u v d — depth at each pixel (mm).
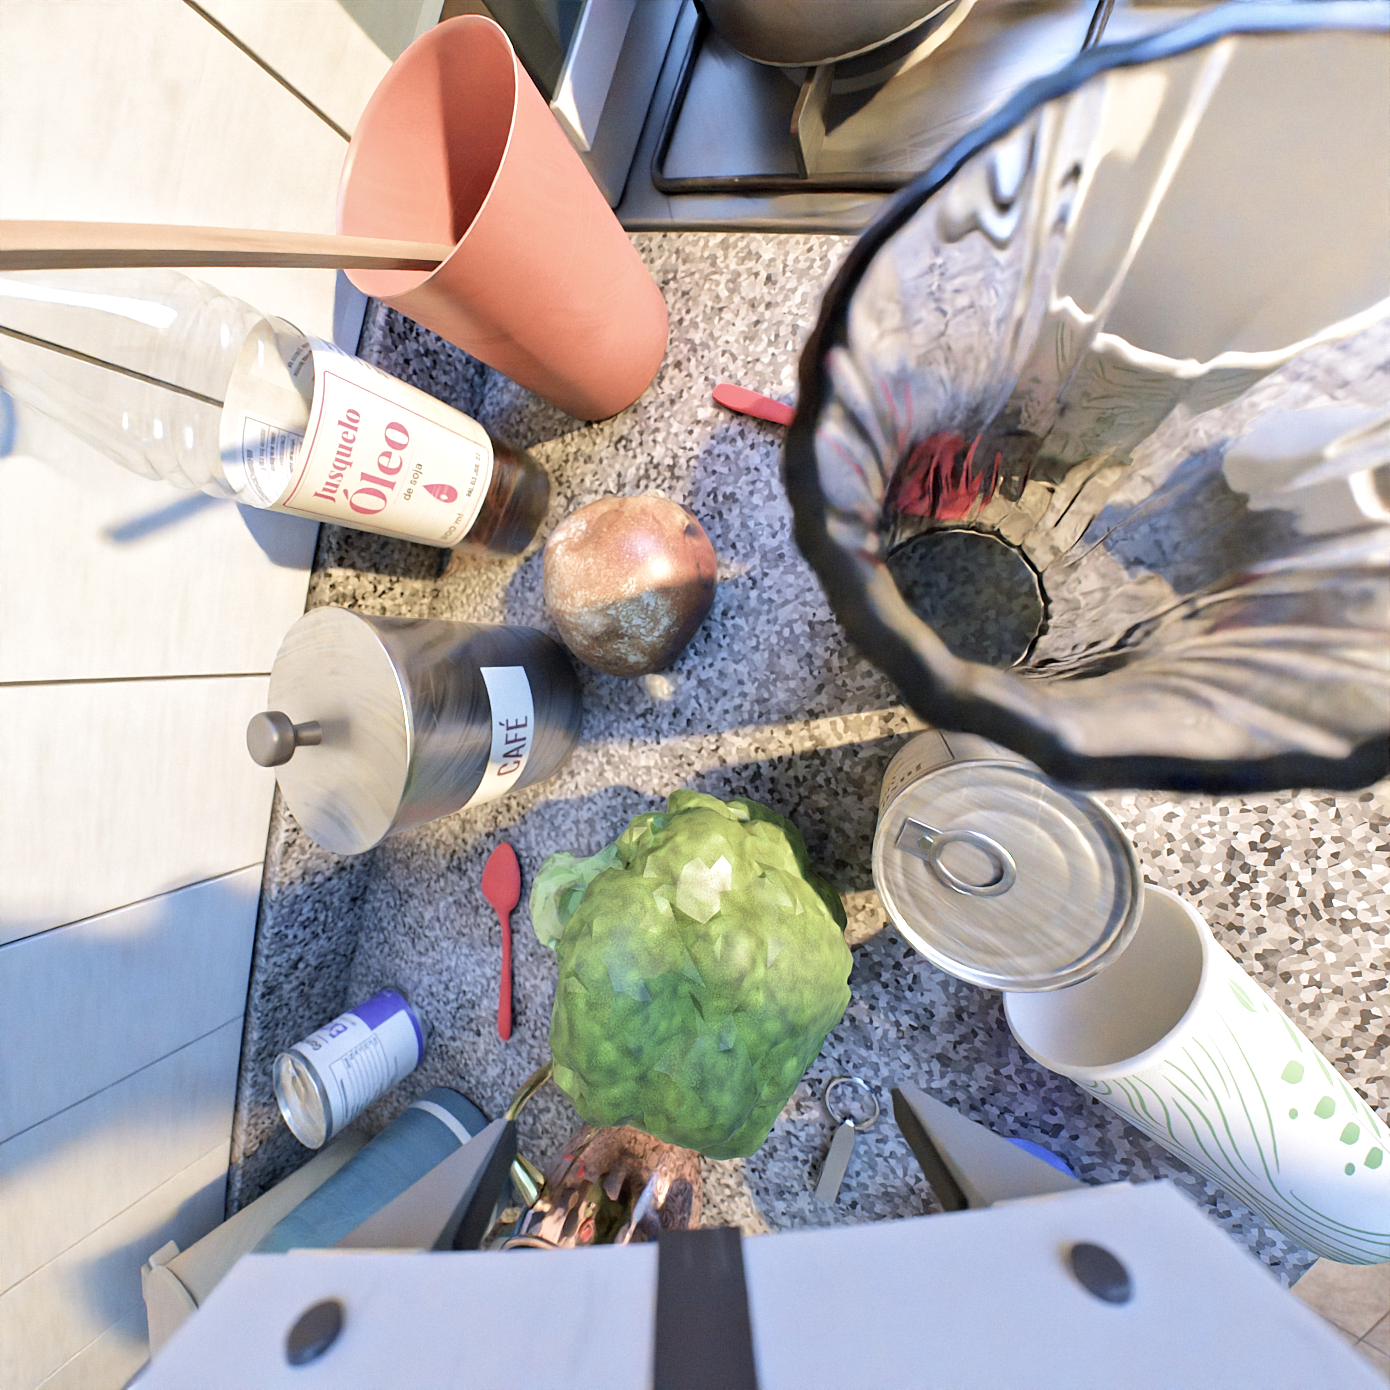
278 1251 264
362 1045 357
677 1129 140
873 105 244
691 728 279
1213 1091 130
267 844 345
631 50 272
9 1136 256
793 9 195
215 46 179
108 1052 292
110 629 227
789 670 253
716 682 271
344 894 402
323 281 246
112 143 168
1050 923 140
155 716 256
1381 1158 127
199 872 306
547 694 278
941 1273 51
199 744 280
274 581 284
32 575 197
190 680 265
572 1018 143
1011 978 145
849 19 195
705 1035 146
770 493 254
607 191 301
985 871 147
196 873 305
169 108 177
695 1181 265
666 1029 145
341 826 214
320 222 235
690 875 165
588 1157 252
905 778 167
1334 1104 130
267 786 326
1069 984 135
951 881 149
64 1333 321
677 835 177
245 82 191
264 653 294
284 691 228
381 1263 57
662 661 261
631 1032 139
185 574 245
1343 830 164
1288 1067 131
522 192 164
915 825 154
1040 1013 190
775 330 249
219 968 341
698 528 250
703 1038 145
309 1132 338
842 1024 248
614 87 274
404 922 403
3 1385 291
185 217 194
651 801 292
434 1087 397
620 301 227
